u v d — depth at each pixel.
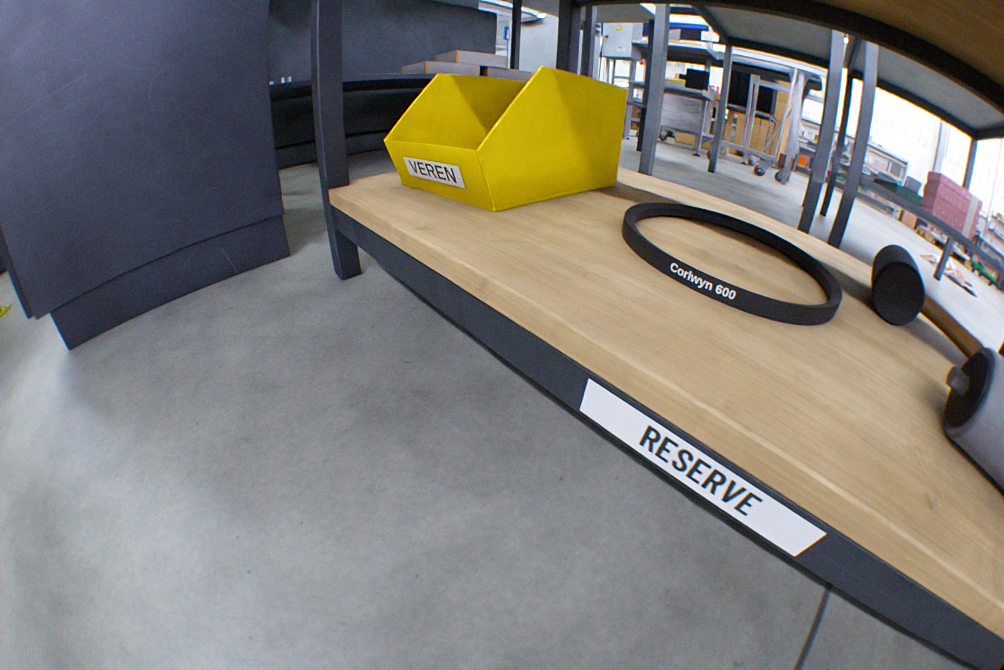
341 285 0.416
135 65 0.194
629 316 0.160
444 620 0.134
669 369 0.129
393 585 0.148
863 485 0.070
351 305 0.378
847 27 0.172
